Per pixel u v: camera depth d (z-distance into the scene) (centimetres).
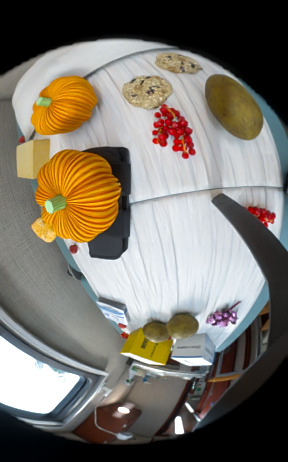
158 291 27.3
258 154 5.9
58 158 9.7
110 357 62.0
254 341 52.0
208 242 16.6
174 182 14.9
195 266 19.6
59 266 44.8
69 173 9.9
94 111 12.7
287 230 6.8
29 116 12.3
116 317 39.5
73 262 38.2
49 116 9.1
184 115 8.8
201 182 13.1
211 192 13.0
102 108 12.0
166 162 13.9
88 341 50.4
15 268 30.2
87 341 49.9
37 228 26.4
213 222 14.8
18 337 24.5
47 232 24.9
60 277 44.6
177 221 17.5
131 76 6.5
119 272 29.6
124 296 34.5
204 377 331.0
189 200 15.1
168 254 21.1
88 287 42.8
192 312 25.9
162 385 74.6
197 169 12.4
